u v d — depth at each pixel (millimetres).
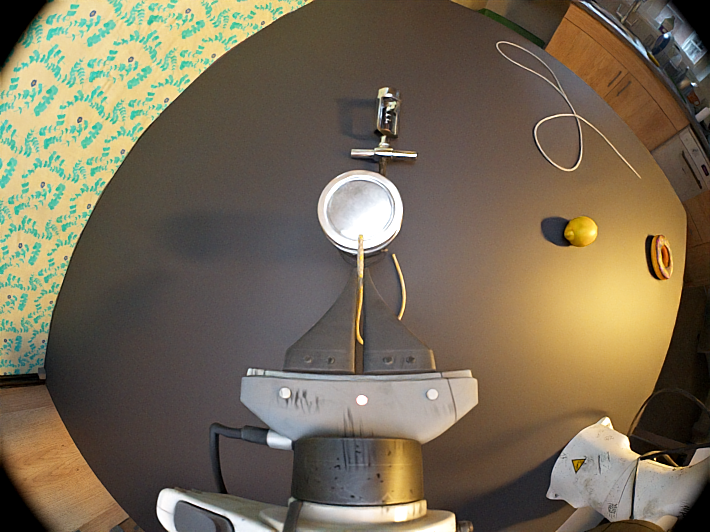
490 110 380
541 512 256
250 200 365
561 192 352
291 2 432
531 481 275
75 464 277
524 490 273
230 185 371
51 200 258
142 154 398
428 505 282
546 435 290
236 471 299
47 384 319
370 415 111
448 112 379
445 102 383
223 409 317
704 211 584
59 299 358
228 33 396
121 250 365
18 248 199
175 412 316
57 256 328
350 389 121
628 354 299
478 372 316
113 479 280
